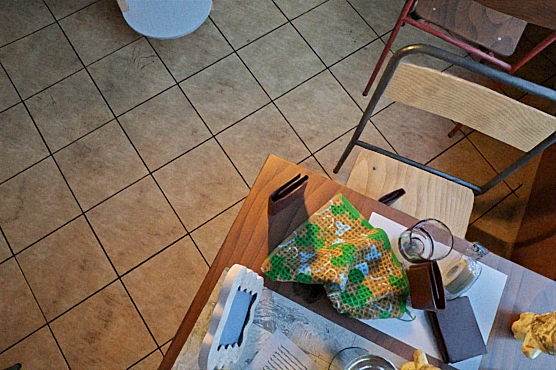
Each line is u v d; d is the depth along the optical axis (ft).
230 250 2.535
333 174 5.291
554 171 4.709
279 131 5.454
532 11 3.370
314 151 5.380
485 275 2.528
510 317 2.457
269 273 2.441
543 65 5.878
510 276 2.531
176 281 4.838
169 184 5.192
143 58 5.731
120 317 4.701
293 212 2.618
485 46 4.183
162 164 5.269
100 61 5.700
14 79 5.584
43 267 4.843
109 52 5.748
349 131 5.482
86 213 5.053
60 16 5.913
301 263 2.413
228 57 5.772
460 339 2.340
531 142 3.011
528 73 5.831
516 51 5.939
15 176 5.171
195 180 5.217
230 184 5.213
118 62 5.702
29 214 5.030
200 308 2.428
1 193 5.100
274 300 2.447
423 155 5.403
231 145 5.374
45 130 5.369
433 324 2.392
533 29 6.061
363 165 3.745
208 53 5.782
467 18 4.273
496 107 2.893
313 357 2.358
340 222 2.596
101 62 5.696
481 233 5.108
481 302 2.479
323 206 2.624
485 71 2.622
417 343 2.400
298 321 2.415
